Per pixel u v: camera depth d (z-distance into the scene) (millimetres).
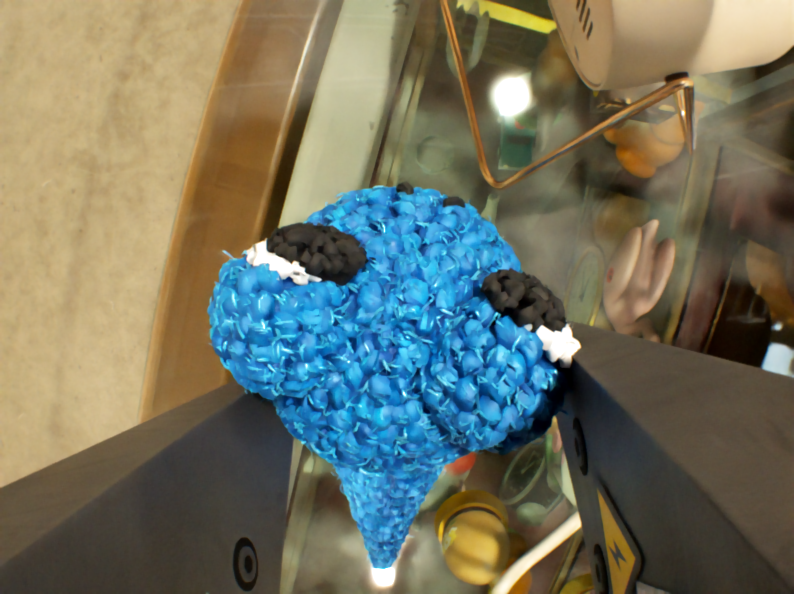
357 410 75
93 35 1104
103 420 1189
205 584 60
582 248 776
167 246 1146
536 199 810
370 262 77
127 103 1118
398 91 1105
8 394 1192
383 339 74
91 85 1115
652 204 805
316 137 190
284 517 90
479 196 812
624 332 535
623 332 536
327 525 866
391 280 77
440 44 806
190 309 192
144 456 57
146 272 1153
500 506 415
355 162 190
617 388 53
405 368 76
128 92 1116
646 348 66
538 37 827
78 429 1194
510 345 69
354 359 74
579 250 789
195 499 63
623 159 560
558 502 731
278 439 96
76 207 1143
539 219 812
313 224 77
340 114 189
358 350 74
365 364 74
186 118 1119
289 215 192
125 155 1129
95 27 1102
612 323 565
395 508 138
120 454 59
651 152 515
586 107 794
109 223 1145
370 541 147
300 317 69
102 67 1111
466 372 70
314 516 865
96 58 1109
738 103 674
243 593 69
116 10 1097
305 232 71
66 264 1156
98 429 1192
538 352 69
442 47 806
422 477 135
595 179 804
